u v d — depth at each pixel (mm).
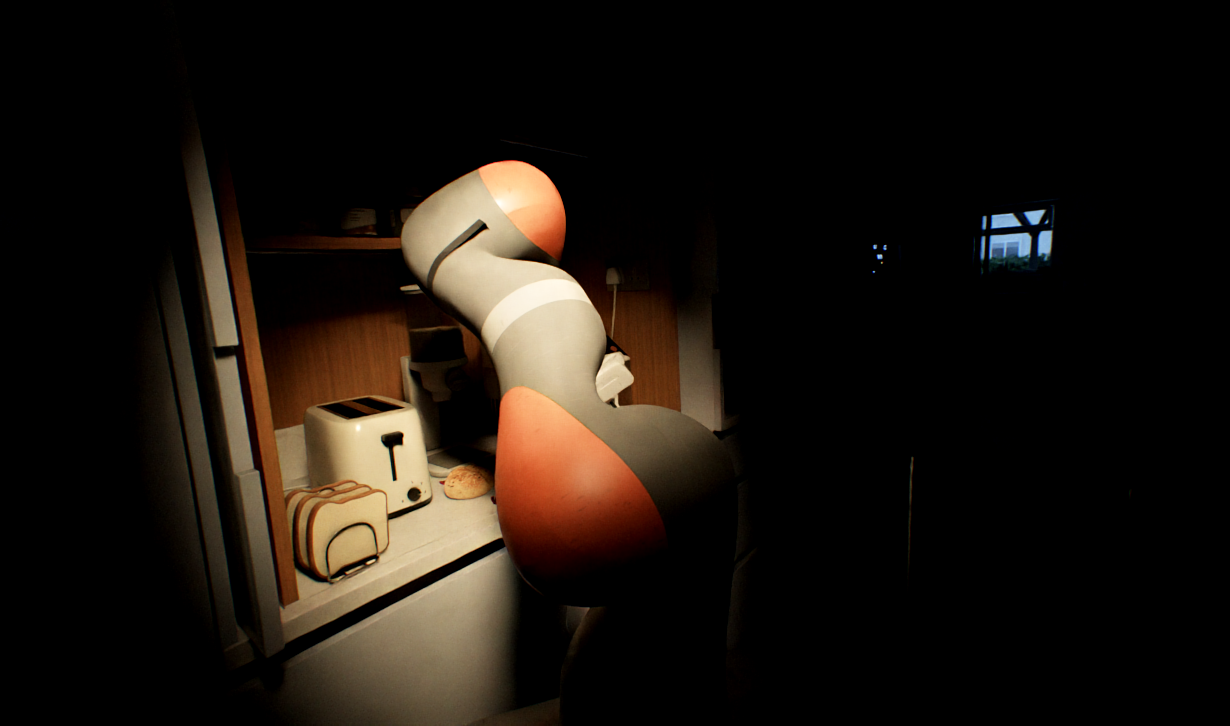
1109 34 2891
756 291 2295
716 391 1363
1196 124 3217
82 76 523
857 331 2090
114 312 544
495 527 919
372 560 813
